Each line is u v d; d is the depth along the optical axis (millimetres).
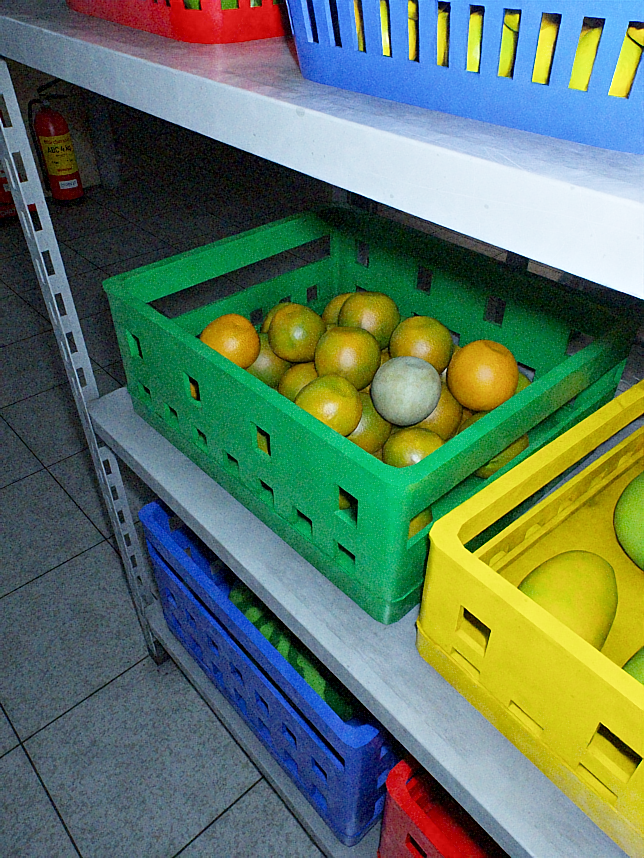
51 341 2009
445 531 476
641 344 1978
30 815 985
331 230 916
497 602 440
